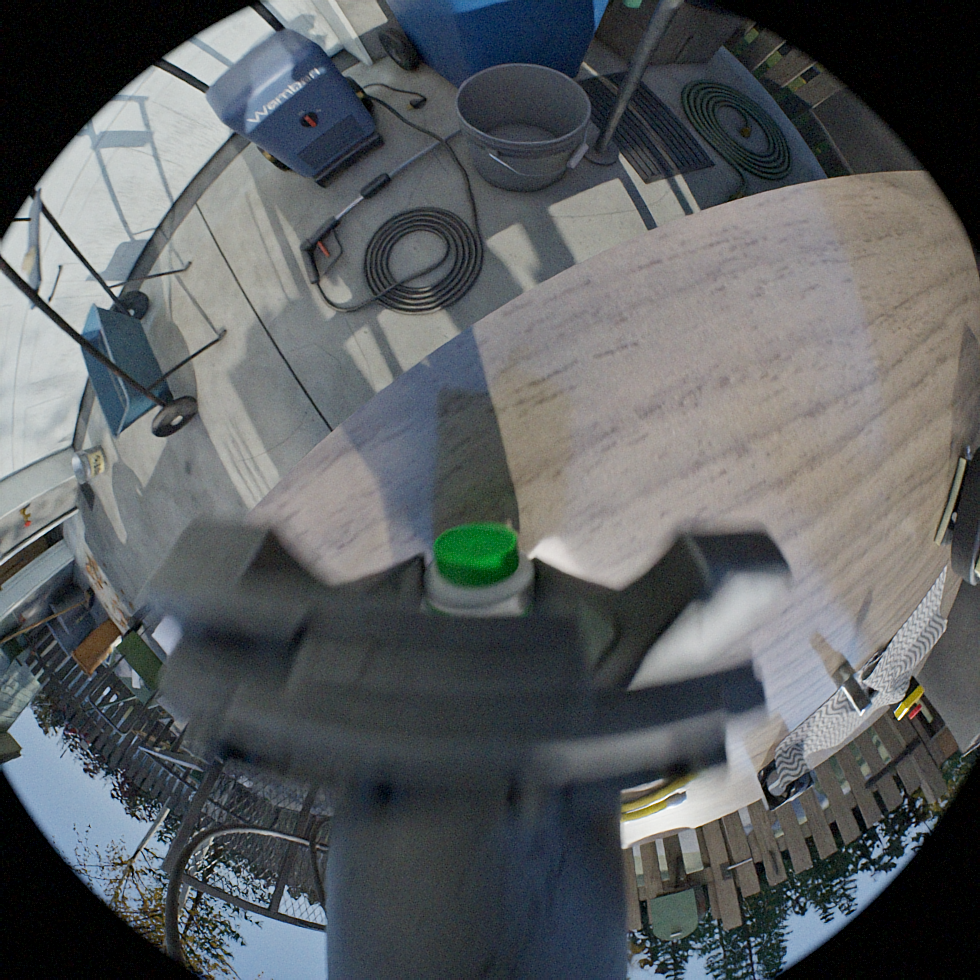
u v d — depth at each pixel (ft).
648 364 0.415
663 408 0.438
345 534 0.555
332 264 2.473
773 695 0.724
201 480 3.567
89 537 4.502
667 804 0.987
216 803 4.393
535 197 2.207
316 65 0.687
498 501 0.513
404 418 0.470
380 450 0.492
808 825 1.864
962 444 0.314
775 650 0.634
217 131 1.372
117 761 4.884
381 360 2.921
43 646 4.120
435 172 2.124
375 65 1.368
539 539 0.535
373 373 2.974
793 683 0.704
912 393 0.329
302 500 0.535
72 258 1.096
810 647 0.635
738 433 0.439
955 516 0.360
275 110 0.920
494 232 2.385
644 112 1.575
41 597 3.874
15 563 3.443
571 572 0.362
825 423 0.407
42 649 4.022
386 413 0.469
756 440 0.440
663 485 0.485
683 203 2.038
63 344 1.881
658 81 1.289
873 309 0.290
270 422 3.211
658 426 0.449
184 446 3.380
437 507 0.523
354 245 2.453
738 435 0.440
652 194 2.052
